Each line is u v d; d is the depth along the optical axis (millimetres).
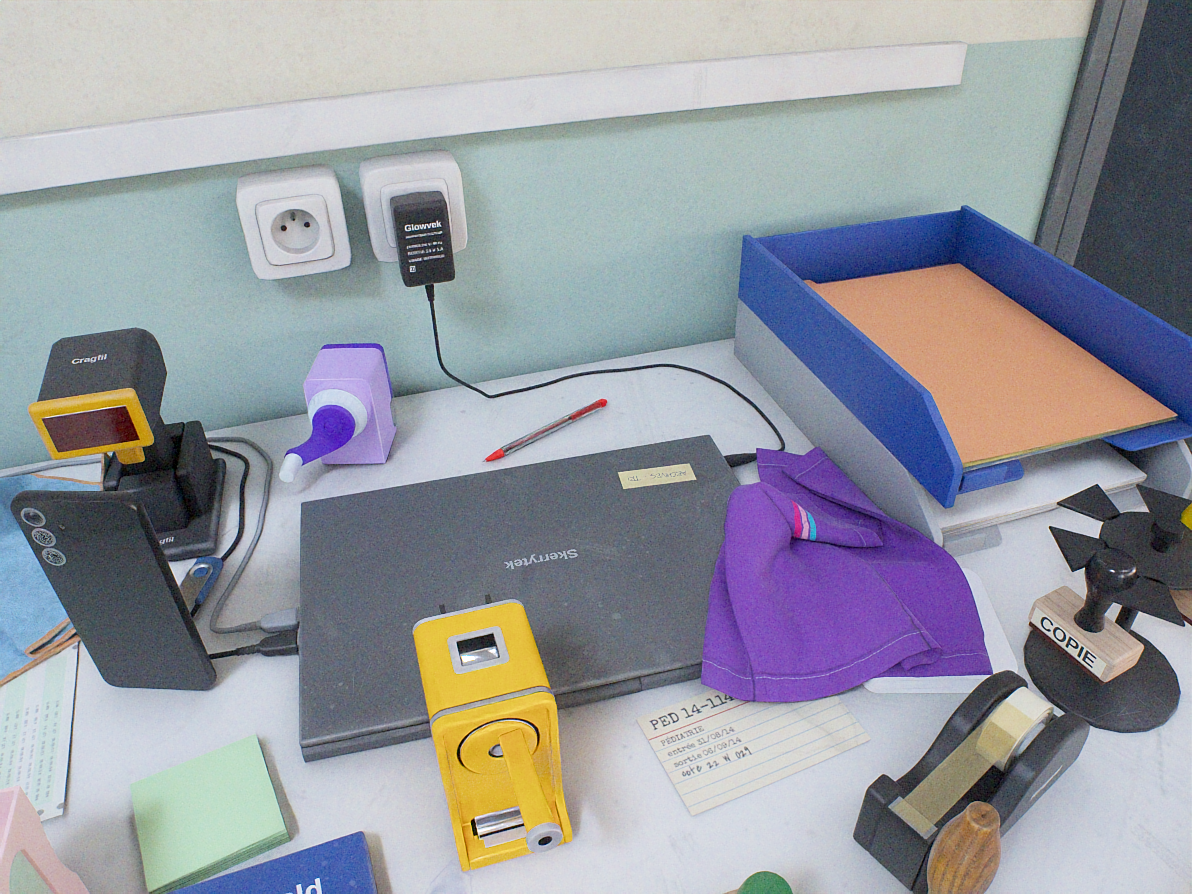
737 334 906
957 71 848
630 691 574
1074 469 735
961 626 590
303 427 832
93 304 742
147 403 601
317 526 684
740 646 578
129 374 588
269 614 624
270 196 705
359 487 758
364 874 465
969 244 906
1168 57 1825
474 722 436
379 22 690
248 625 617
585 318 898
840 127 862
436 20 702
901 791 460
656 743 546
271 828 490
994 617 600
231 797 509
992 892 465
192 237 737
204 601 651
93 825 504
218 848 481
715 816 507
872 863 481
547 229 831
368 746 541
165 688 583
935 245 922
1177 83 1819
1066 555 514
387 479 766
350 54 697
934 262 934
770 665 568
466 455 792
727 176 856
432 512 696
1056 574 658
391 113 717
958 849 336
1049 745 473
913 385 631
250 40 669
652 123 804
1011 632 613
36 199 683
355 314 821
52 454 582
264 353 815
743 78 789
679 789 520
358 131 717
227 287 770
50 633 610
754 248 831
